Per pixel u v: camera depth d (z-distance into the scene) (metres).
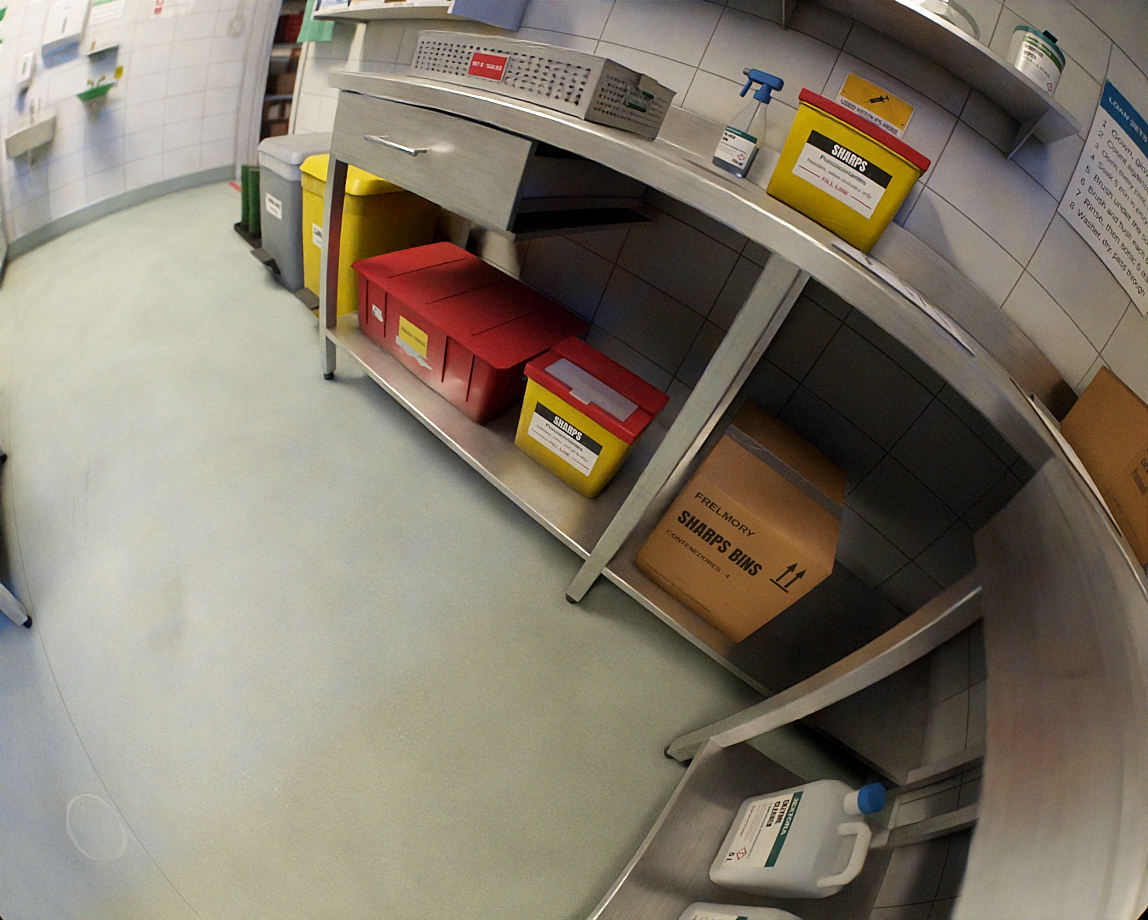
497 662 0.909
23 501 0.598
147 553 0.742
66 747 0.352
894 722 0.818
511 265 1.423
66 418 0.817
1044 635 0.189
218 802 0.486
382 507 1.083
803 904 0.473
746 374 1.079
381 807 0.617
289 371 1.288
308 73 1.510
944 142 0.594
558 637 0.995
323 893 0.449
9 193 0.779
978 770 0.545
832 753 0.927
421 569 1.006
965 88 0.488
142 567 0.715
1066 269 0.522
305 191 1.205
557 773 0.770
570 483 1.050
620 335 1.320
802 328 1.009
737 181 0.684
